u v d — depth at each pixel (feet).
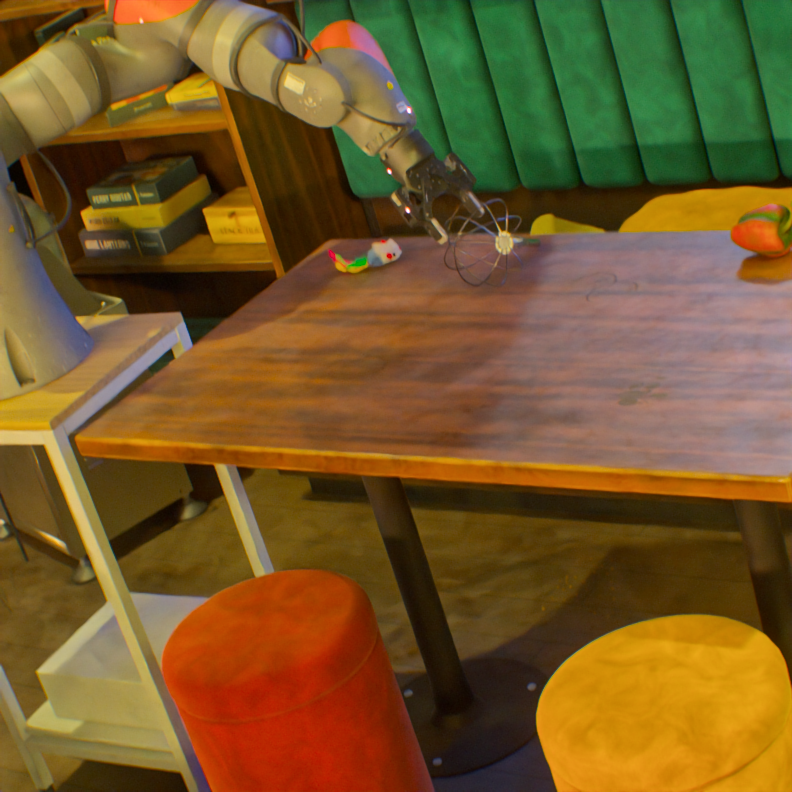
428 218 9.607
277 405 9.318
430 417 8.712
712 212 11.647
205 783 10.623
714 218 11.559
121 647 11.064
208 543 13.798
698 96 12.290
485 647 11.542
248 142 13.760
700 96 12.278
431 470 8.380
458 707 10.800
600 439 8.053
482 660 11.390
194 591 13.209
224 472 10.846
